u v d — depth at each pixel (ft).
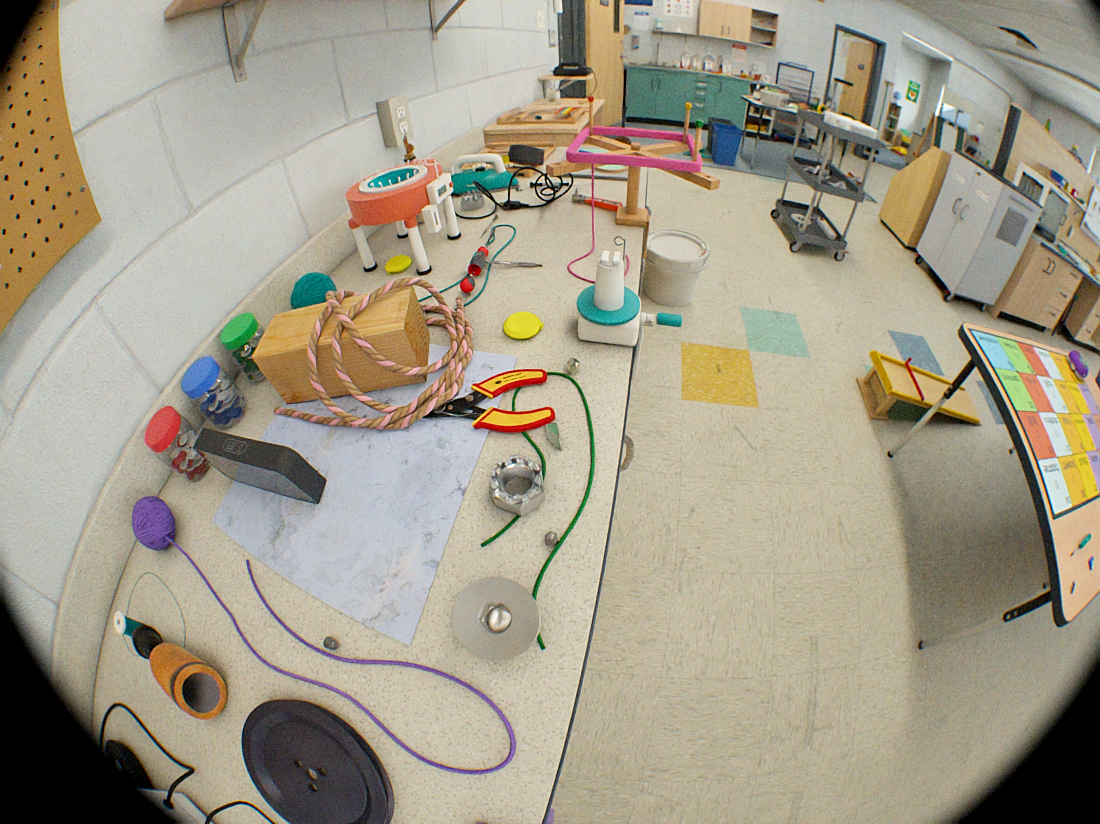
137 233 0.820
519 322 1.586
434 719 0.565
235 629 0.616
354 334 1.139
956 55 8.229
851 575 2.481
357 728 0.500
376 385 1.333
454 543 0.949
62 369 0.479
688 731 1.730
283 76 1.371
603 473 1.117
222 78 1.002
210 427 1.184
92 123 0.416
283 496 1.001
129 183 0.713
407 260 2.022
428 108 2.890
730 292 5.763
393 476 1.098
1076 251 3.789
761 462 3.562
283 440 1.171
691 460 3.658
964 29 6.262
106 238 0.660
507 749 0.520
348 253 2.185
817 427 3.806
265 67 1.227
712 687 2.001
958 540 2.320
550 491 1.077
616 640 2.408
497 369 1.442
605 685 2.118
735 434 3.850
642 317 1.501
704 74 13.119
